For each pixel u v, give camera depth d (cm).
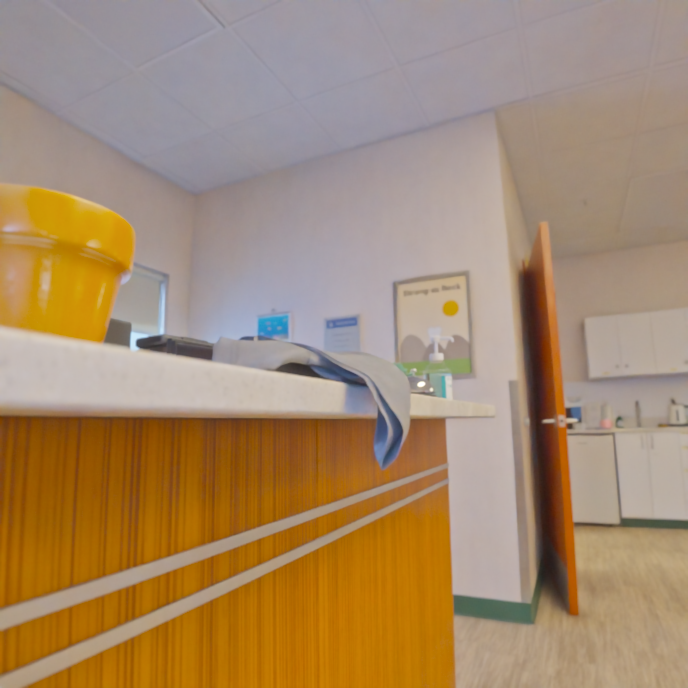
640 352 453.7
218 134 293.3
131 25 206.7
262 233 335.8
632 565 310.0
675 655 187.0
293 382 34.7
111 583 34.0
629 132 293.3
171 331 338.8
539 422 325.2
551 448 275.0
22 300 32.0
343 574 67.6
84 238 33.9
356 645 69.3
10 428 28.9
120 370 21.3
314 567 60.6
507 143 307.2
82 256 34.4
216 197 361.2
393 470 89.3
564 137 299.9
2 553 27.7
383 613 79.4
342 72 242.1
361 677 69.9
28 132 252.5
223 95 257.7
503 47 225.1
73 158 277.2
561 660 189.4
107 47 218.4
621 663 183.9
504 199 272.2
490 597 236.4
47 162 261.9
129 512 36.4
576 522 449.2
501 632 218.6
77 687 30.9
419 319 274.4
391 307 283.8
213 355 42.6
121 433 36.4
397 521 89.0
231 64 234.6
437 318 269.7
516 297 283.7
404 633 87.6
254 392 30.3
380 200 297.4
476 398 254.2
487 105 269.1
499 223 262.0
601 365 467.6
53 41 214.1
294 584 56.1
